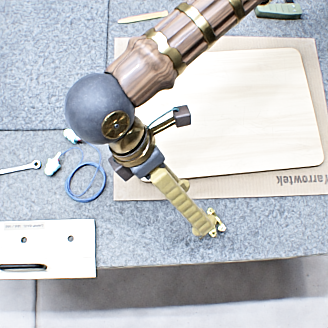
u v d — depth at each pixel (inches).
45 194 36.25
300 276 65.52
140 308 63.68
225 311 63.82
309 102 38.60
